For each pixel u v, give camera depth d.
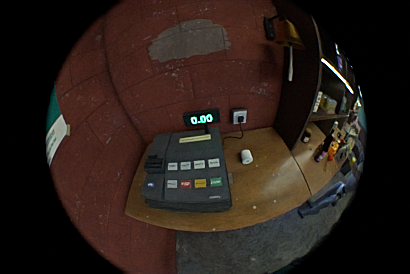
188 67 0.432
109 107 0.407
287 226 0.568
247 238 0.648
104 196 0.262
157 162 0.373
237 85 0.505
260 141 0.619
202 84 0.501
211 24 0.268
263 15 0.171
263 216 0.287
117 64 0.331
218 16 0.229
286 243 0.362
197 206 0.303
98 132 0.324
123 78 0.407
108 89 0.376
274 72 0.426
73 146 0.143
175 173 0.360
